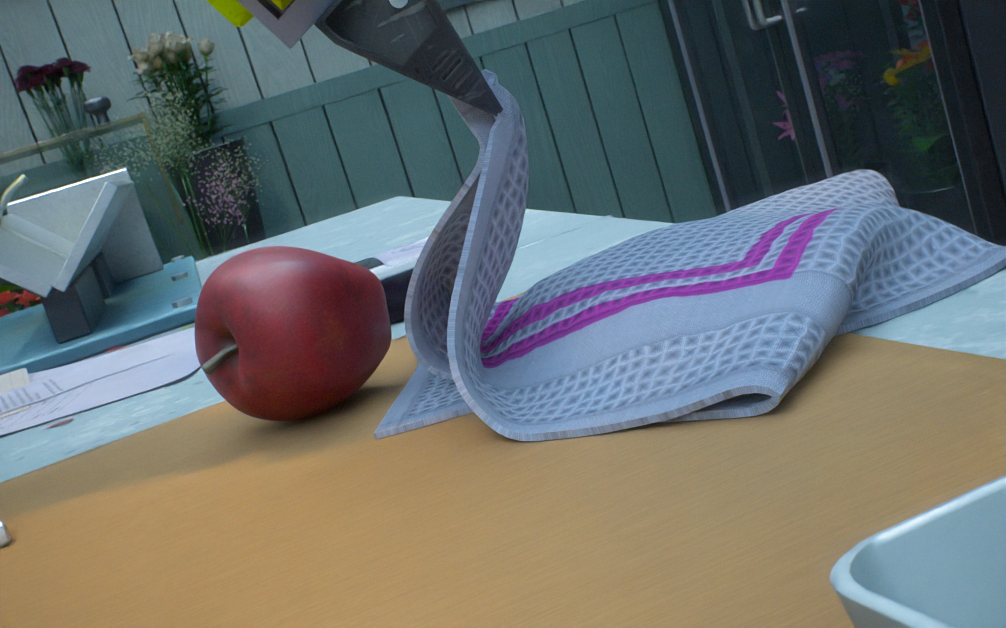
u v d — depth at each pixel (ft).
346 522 1.187
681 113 12.463
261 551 1.182
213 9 11.380
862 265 1.280
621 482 1.064
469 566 0.985
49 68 10.464
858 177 1.801
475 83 1.368
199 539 1.282
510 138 1.402
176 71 10.741
